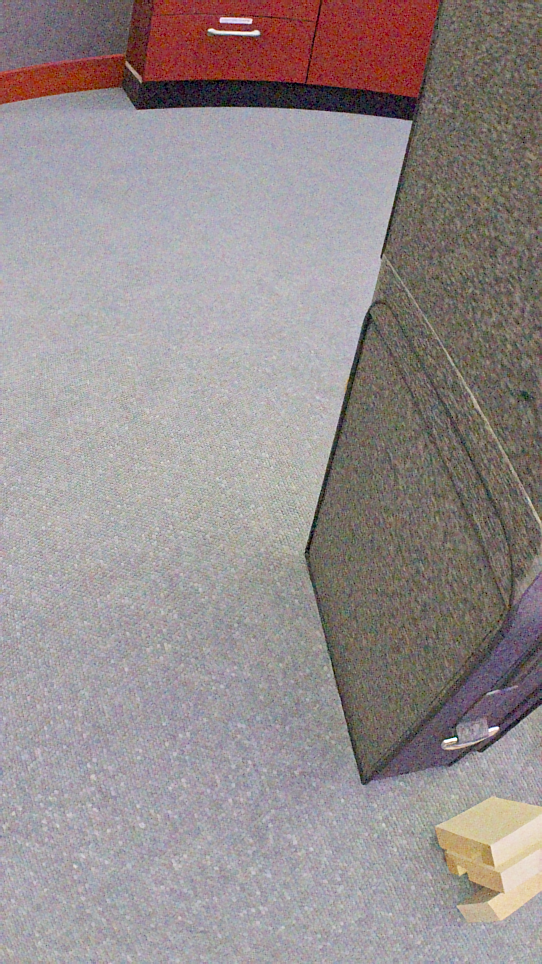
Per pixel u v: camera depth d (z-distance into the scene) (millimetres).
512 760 378
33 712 354
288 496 521
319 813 341
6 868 270
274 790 348
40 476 493
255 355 650
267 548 481
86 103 1505
